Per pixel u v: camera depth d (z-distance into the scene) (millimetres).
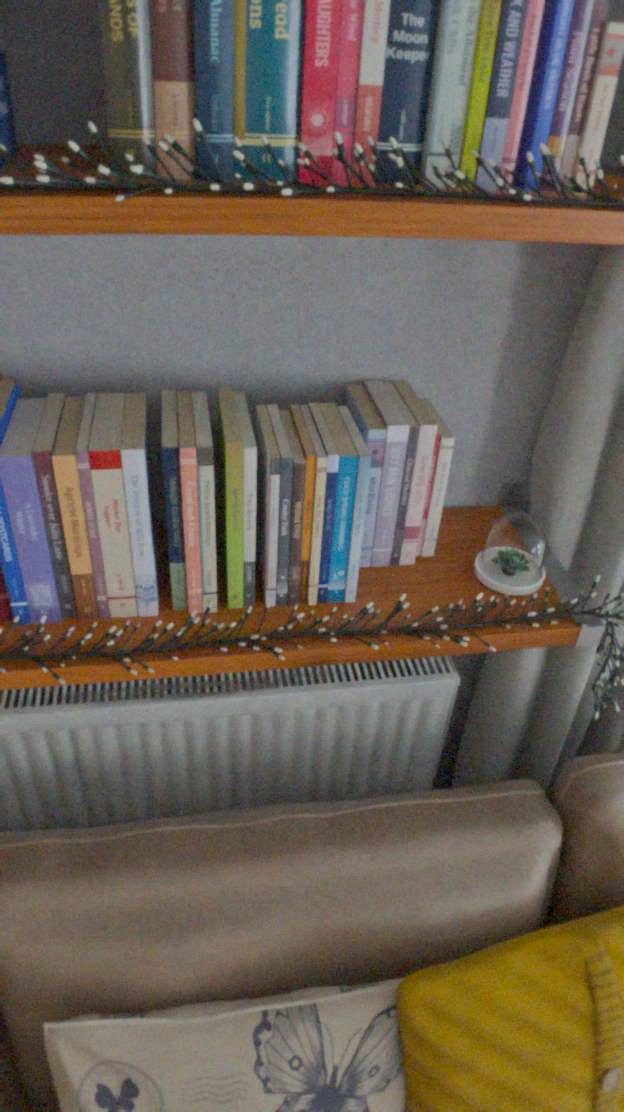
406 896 907
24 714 1067
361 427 876
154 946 848
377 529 925
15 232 530
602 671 928
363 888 912
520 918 933
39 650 804
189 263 828
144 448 752
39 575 800
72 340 857
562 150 627
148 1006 851
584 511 1004
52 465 733
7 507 745
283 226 559
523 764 1314
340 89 568
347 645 837
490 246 872
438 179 619
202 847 918
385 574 947
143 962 843
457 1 543
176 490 775
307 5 532
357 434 824
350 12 538
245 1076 791
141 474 750
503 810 987
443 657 1215
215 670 823
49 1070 894
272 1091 793
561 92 598
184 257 824
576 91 600
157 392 913
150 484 849
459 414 1002
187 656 809
